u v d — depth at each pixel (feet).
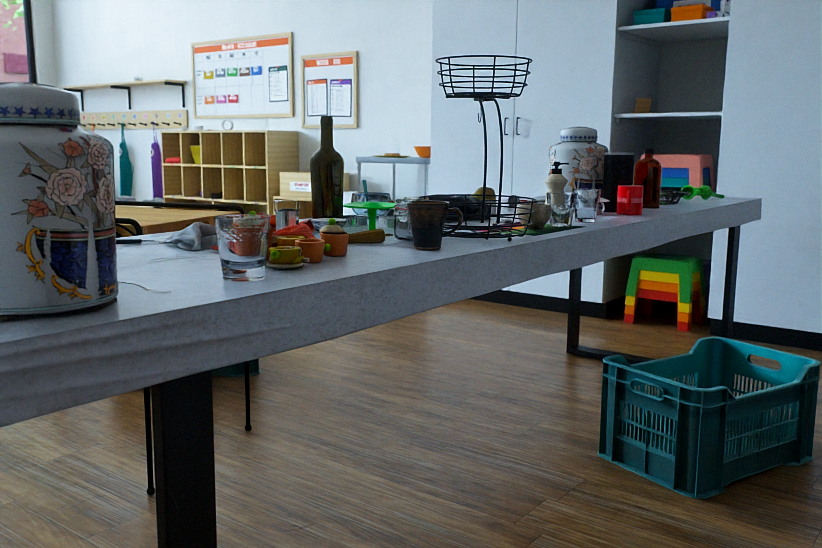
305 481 7.485
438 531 6.537
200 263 4.687
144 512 6.845
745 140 12.605
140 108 26.178
